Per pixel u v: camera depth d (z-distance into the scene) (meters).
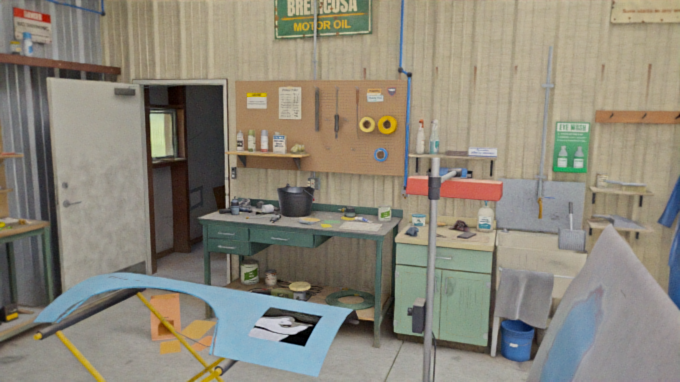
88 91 4.469
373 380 3.415
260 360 2.004
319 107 4.433
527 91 3.946
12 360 3.615
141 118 5.157
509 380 3.441
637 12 3.615
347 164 4.426
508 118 4.011
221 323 2.189
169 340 3.964
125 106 4.890
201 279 5.404
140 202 5.168
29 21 4.307
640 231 3.581
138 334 4.062
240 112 4.683
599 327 1.767
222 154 7.386
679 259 3.705
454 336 3.800
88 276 4.606
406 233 3.887
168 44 4.900
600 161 3.854
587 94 3.818
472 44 4.021
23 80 4.328
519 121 3.996
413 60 4.183
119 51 5.090
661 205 3.767
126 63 5.084
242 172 4.829
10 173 4.268
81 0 4.816
